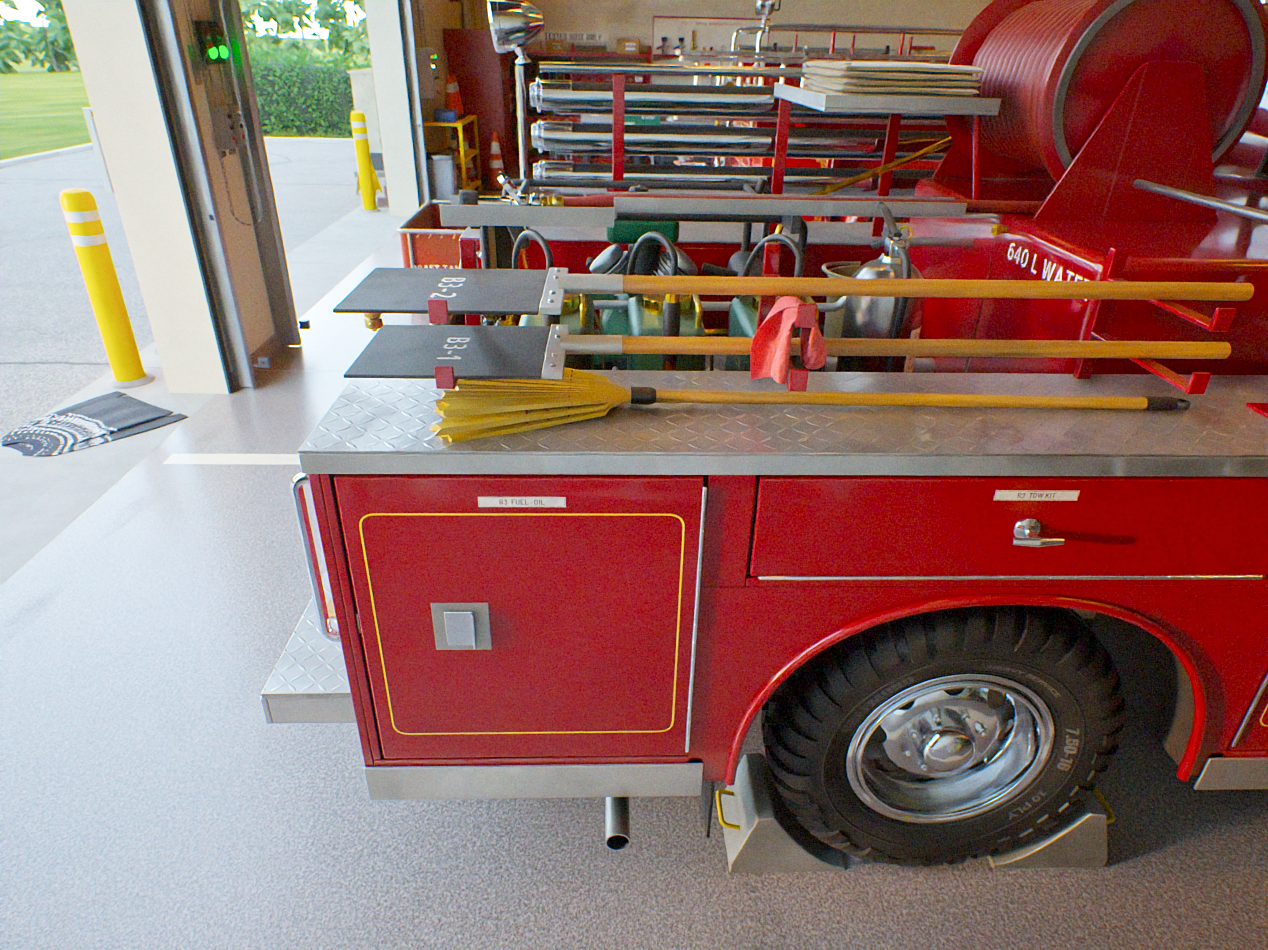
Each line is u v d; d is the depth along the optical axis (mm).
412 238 5743
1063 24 2048
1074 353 1477
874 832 1894
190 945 1777
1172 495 1430
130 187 3970
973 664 1659
